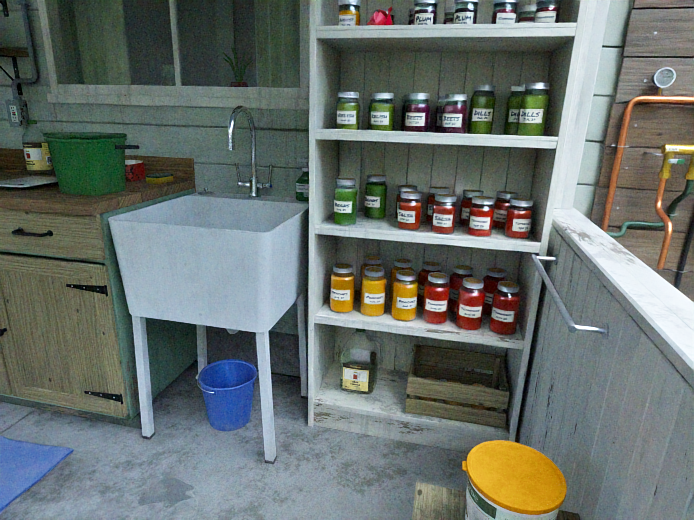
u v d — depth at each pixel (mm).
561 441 1162
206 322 1521
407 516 1455
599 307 982
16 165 2195
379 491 1548
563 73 1357
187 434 1794
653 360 717
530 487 798
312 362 1767
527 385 1641
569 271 1242
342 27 1393
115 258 1576
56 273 1589
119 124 2052
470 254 1830
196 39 3999
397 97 1721
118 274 1598
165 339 1913
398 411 1771
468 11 1355
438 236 1512
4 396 1942
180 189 1915
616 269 986
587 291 1072
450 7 1488
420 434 1761
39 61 2029
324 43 1511
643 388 741
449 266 1864
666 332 698
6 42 2039
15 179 1764
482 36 1315
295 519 1433
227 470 1620
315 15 1401
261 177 1947
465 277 1752
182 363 2061
